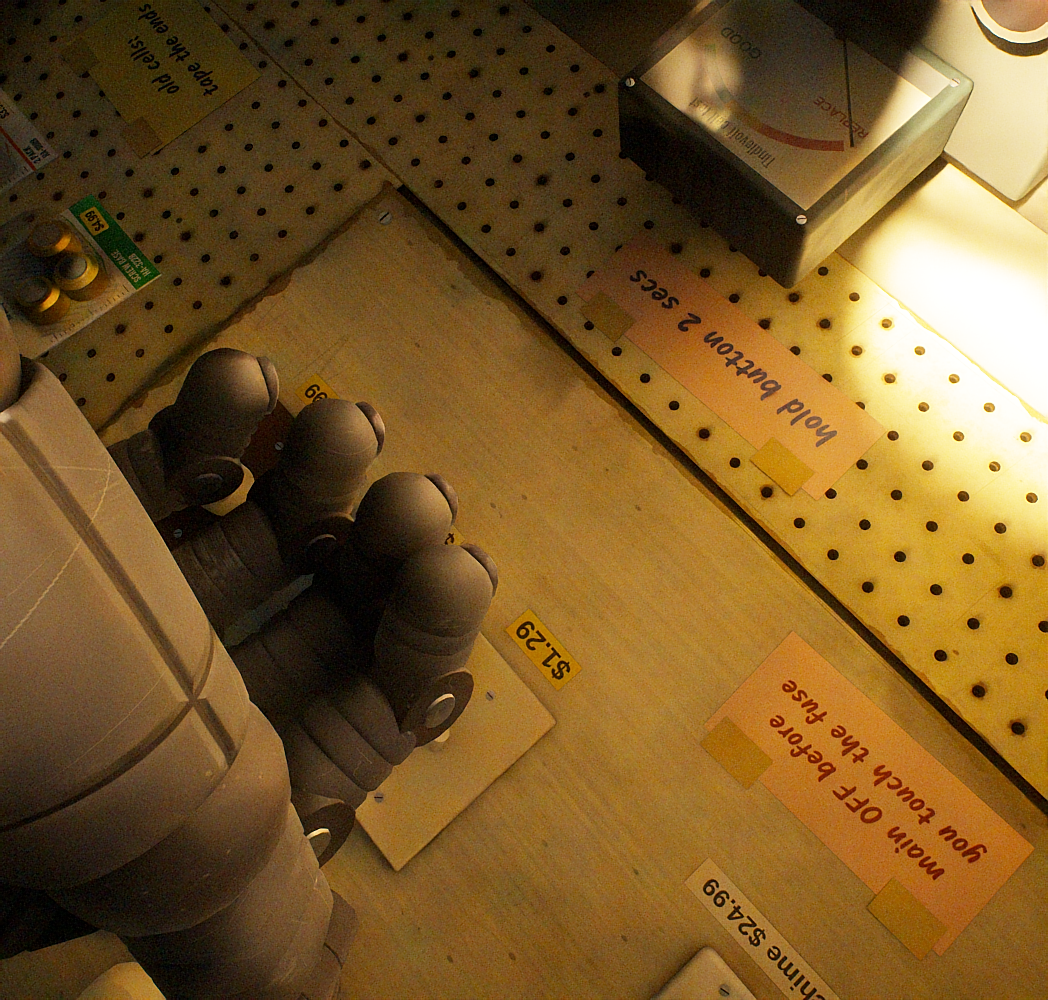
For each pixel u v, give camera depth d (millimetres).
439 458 518
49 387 60
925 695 477
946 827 427
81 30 677
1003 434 494
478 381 528
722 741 452
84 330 600
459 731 467
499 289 545
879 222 557
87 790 62
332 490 136
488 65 614
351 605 136
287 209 604
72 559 58
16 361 59
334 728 121
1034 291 531
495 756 461
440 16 632
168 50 658
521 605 487
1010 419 496
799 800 440
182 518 524
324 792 119
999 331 527
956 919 416
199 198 617
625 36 624
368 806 463
